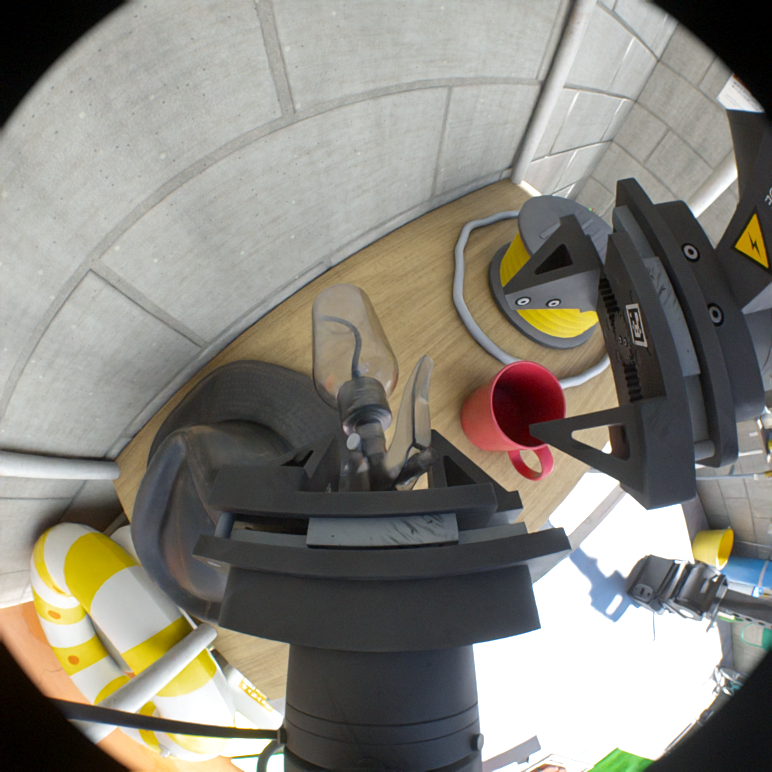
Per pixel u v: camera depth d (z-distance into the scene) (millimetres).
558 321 304
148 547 163
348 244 362
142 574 232
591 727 553
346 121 186
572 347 338
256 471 80
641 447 58
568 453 82
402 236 386
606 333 111
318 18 78
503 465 308
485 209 408
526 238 253
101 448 260
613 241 65
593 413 75
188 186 148
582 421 79
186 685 148
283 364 334
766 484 461
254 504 71
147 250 162
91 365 182
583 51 161
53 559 149
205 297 255
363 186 279
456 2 86
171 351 270
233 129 133
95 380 196
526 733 226
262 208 219
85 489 268
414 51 137
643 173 541
